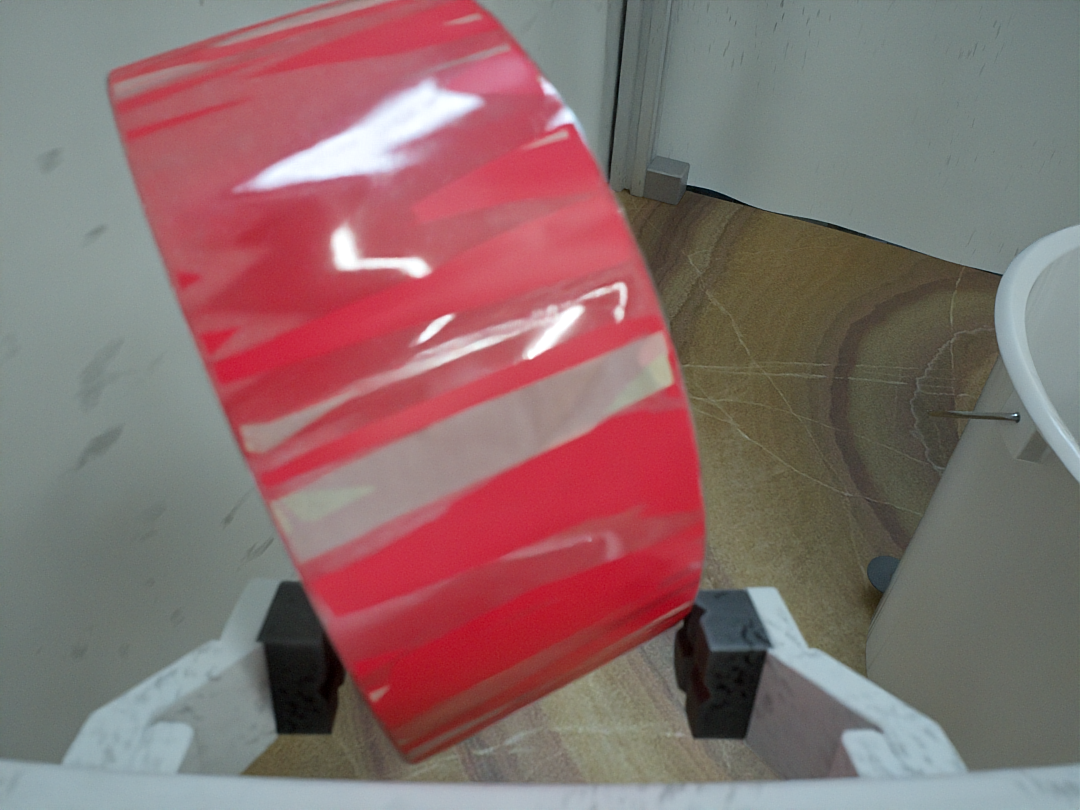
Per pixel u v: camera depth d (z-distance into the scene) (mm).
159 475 352
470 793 74
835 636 494
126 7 257
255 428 76
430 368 81
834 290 748
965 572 346
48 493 298
